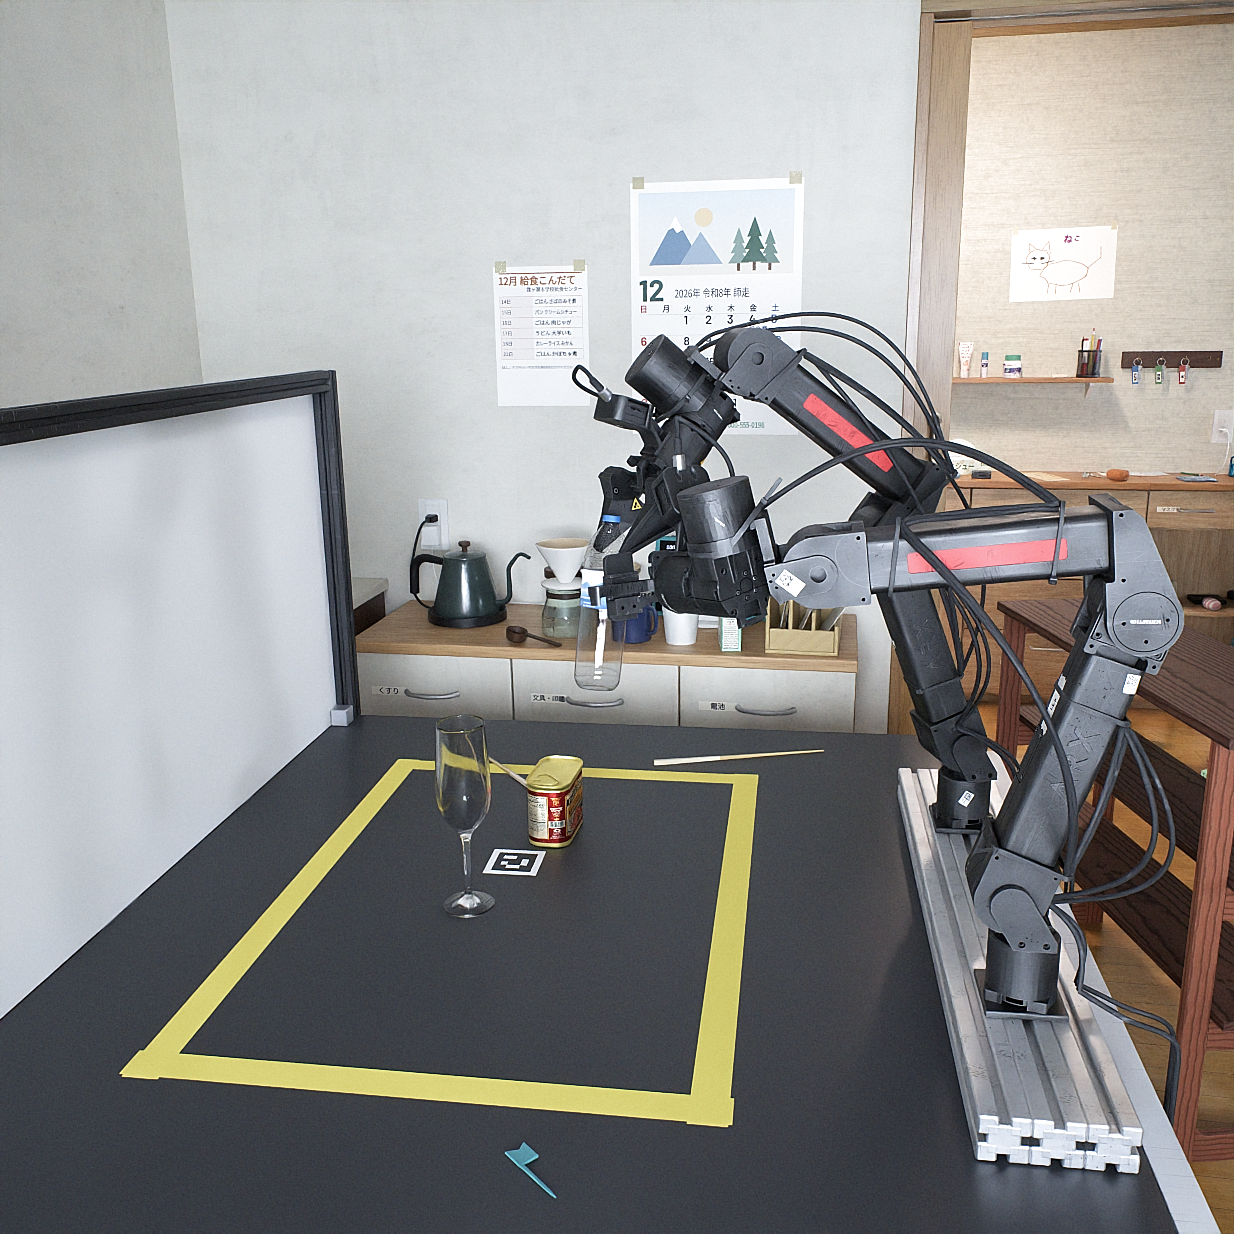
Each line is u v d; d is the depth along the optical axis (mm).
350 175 2543
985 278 4283
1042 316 4279
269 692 1661
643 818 1522
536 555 2679
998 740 2687
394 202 2539
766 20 2313
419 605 2697
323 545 1841
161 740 1376
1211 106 4013
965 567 931
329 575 1854
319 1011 1108
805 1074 1006
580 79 2405
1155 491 4088
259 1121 957
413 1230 840
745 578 973
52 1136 943
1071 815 896
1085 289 4228
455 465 2662
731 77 2351
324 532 1837
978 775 1343
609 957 1193
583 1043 1053
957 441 4398
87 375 2309
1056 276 4236
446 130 2481
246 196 2597
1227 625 4417
